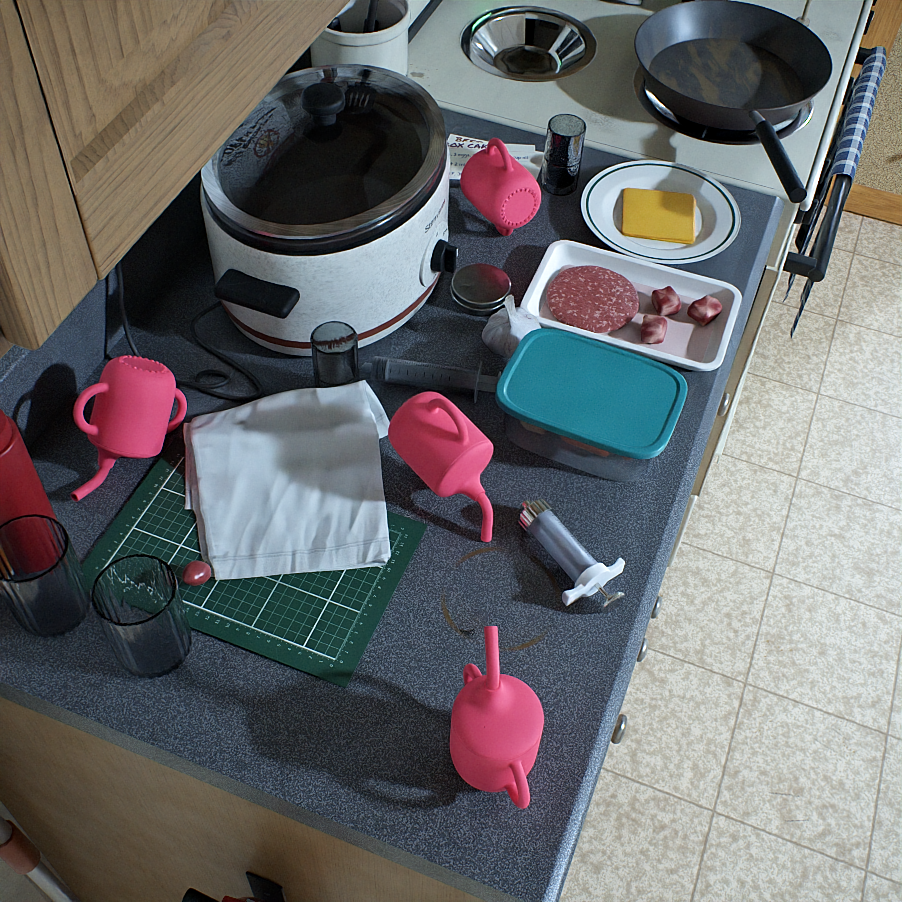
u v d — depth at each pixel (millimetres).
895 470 2257
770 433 2308
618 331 1189
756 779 1835
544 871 832
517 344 1136
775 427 2318
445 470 970
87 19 480
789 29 1502
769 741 1878
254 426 1066
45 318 517
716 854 1755
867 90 1771
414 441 984
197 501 1027
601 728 906
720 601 2048
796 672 1961
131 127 537
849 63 1536
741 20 1528
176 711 903
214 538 1002
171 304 1197
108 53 501
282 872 1030
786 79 1483
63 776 1075
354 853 898
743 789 1823
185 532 1010
